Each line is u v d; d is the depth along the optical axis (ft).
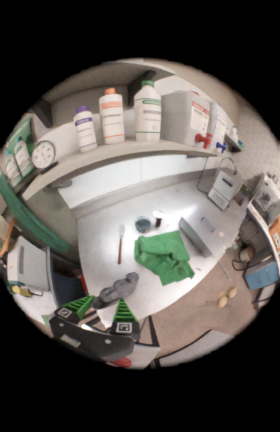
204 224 1.265
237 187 1.227
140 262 1.140
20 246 0.660
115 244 1.396
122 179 1.714
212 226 1.233
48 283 1.042
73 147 0.879
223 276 2.871
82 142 0.581
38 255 1.181
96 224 1.633
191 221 1.310
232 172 1.544
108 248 1.349
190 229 1.327
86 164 0.573
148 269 1.150
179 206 1.905
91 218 1.723
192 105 0.425
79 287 2.363
